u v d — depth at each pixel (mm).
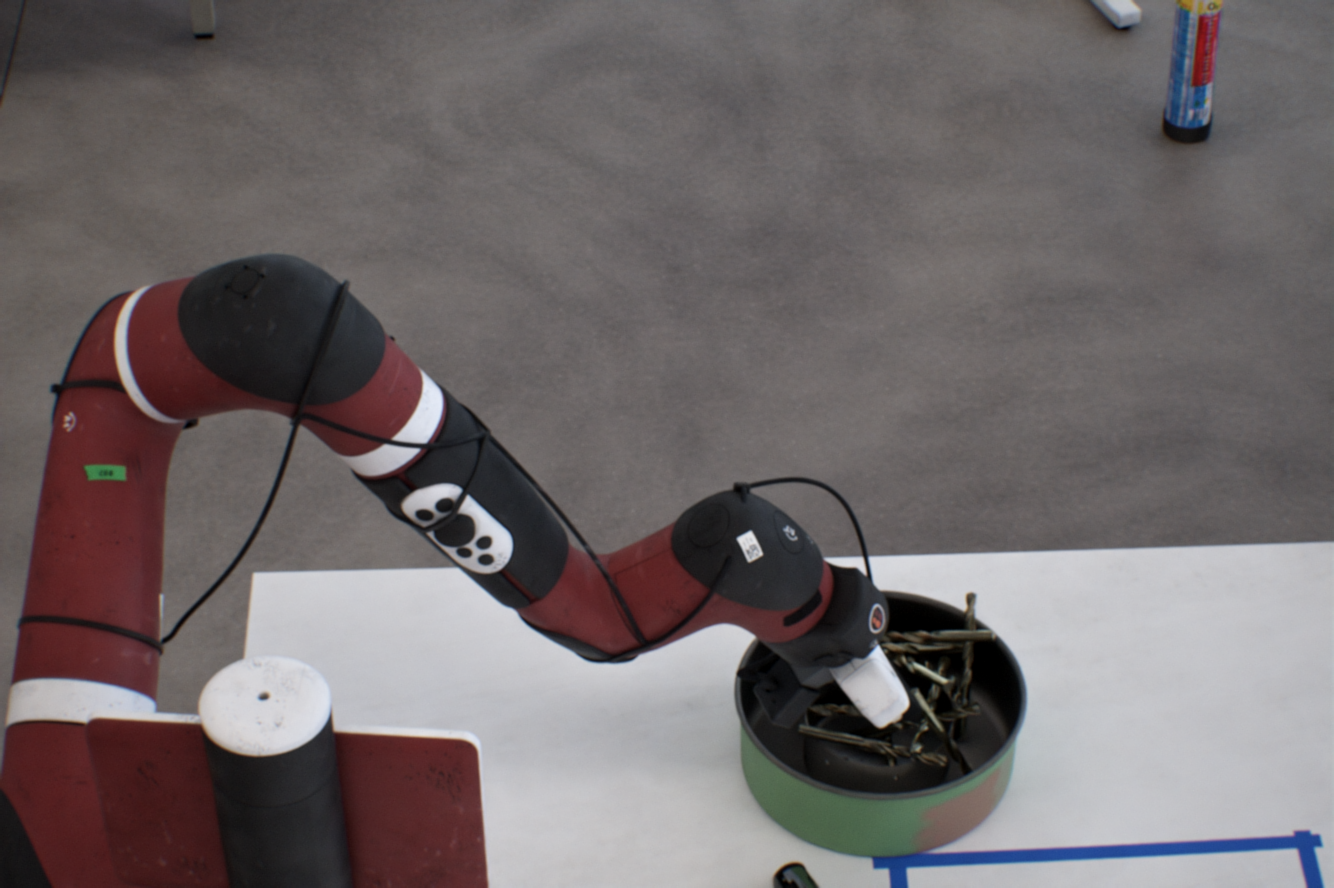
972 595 2626
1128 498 3962
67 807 2047
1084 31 4841
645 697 2685
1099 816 2567
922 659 2698
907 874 2520
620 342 4225
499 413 4108
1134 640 2734
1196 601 2773
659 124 4639
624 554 2343
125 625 2110
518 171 4546
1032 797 2586
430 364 4191
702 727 2656
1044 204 4472
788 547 2309
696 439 4062
